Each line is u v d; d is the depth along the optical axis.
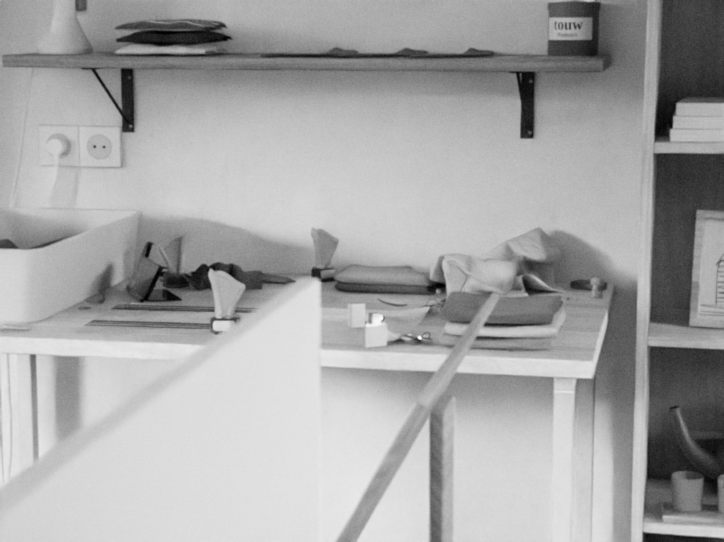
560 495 2.550
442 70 2.888
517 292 2.874
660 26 2.963
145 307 2.897
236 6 3.200
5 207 3.277
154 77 3.256
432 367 2.516
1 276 2.740
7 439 3.447
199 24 3.018
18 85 3.316
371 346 2.563
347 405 3.287
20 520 0.526
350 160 3.205
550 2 2.992
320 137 3.209
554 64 2.848
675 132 2.804
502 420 3.228
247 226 3.268
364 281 3.041
